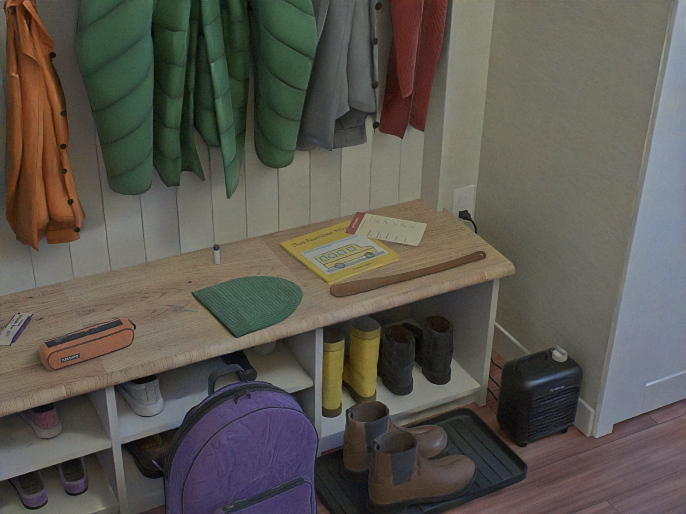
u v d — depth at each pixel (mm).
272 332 2287
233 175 2298
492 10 2662
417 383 2768
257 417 2117
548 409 2610
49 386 2104
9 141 2106
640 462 2620
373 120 2637
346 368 2720
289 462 2229
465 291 2724
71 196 2205
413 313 3022
